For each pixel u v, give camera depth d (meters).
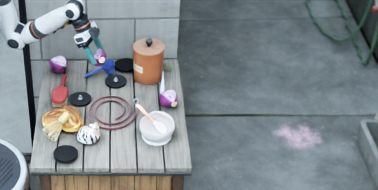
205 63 4.161
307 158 3.495
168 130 2.677
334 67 4.071
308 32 4.365
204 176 3.424
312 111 3.774
